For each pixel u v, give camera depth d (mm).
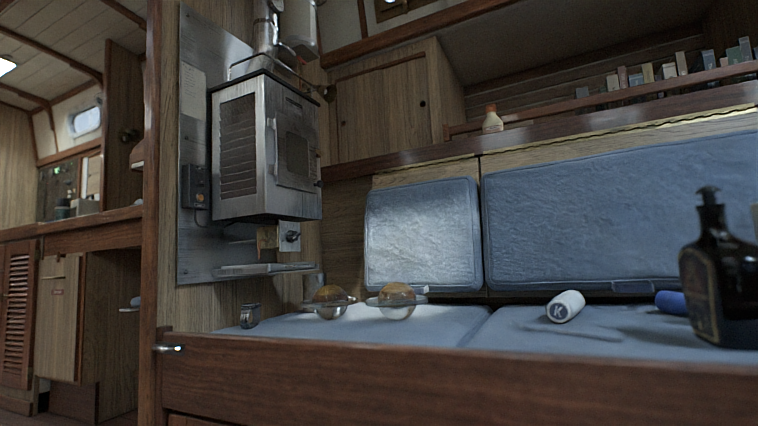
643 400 393
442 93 1351
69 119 2472
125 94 1985
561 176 901
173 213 856
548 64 1601
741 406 358
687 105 879
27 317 1579
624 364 404
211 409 687
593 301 974
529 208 916
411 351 517
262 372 638
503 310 900
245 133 892
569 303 676
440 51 1396
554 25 1333
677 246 763
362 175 1283
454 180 1034
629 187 825
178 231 846
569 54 1540
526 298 1050
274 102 905
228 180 908
